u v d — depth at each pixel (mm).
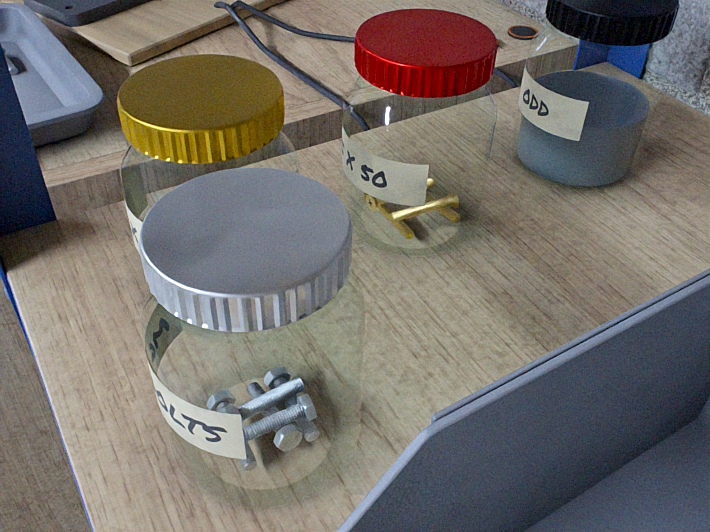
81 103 445
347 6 633
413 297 357
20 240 384
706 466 283
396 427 298
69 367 319
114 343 330
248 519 266
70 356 324
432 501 200
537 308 353
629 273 374
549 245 390
